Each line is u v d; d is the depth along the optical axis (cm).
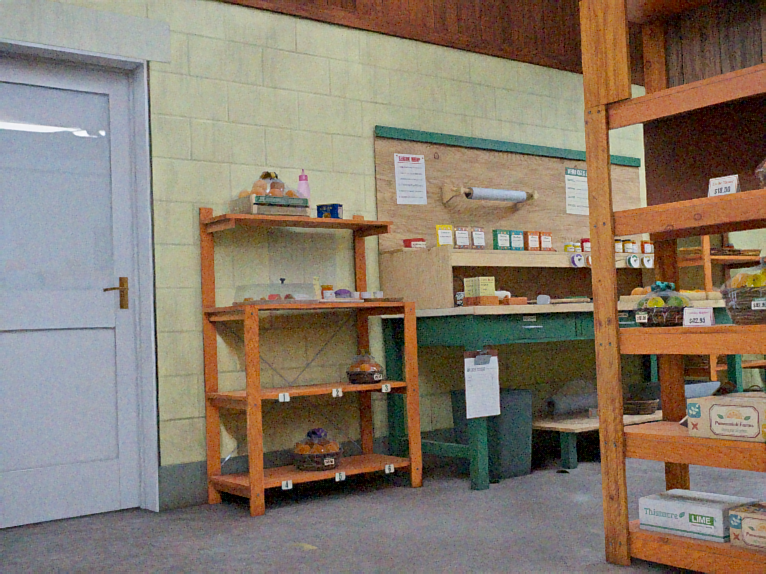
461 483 461.3
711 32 311.7
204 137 443.0
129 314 431.7
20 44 393.0
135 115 434.6
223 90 450.7
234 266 448.8
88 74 426.5
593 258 306.8
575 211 599.8
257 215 426.3
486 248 549.6
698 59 315.7
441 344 465.5
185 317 431.7
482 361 442.9
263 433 453.2
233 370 445.2
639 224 294.4
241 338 448.9
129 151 436.3
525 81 580.7
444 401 525.0
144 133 426.3
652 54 328.4
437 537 347.0
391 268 492.5
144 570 315.3
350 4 508.3
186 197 435.5
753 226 295.6
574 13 622.3
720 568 272.0
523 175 572.4
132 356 431.4
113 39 417.9
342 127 492.8
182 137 436.1
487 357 443.9
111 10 418.4
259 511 401.1
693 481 441.8
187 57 440.0
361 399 487.1
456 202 537.2
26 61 409.7
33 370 405.2
